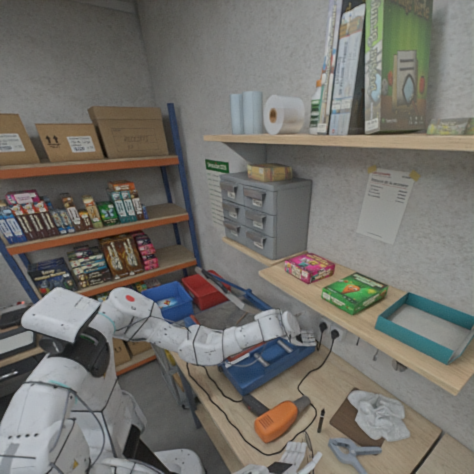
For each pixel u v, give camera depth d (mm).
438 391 904
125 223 1759
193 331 908
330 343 1280
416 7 504
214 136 987
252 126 948
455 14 554
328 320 1189
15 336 1639
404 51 513
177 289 1823
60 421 486
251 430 948
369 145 542
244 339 875
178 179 2066
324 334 1292
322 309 788
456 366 591
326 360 1231
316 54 822
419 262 797
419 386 958
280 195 939
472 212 650
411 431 938
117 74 1705
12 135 1305
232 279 1926
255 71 1044
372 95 513
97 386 643
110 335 714
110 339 714
